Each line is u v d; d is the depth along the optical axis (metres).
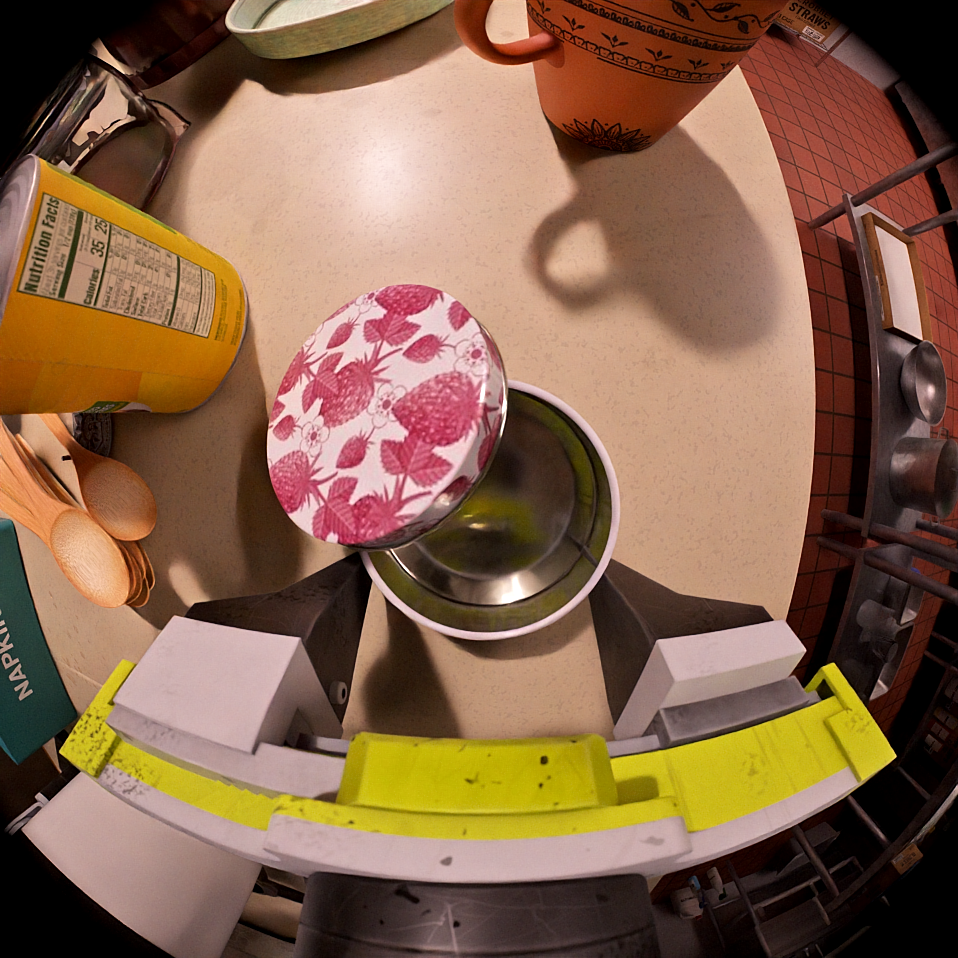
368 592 0.120
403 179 0.118
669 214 0.117
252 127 0.112
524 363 0.129
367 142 0.115
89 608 0.156
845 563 1.058
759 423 0.128
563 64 0.071
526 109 0.111
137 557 0.132
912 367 0.613
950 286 0.804
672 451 0.132
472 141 0.115
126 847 0.067
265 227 0.122
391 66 0.106
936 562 0.661
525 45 0.062
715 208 0.115
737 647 0.065
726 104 0.102
